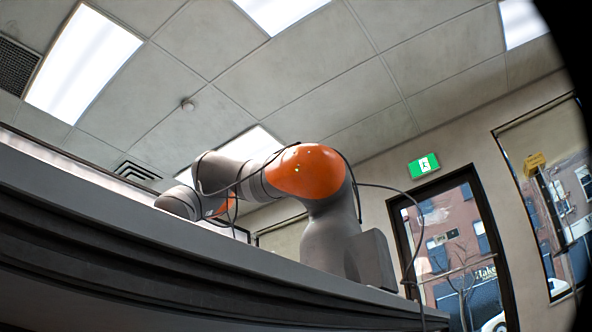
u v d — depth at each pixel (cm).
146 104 255.7
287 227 380.5
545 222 150.8
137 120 271.4
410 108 260.3
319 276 40.7
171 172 342.7
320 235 74.0
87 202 21.1
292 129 290.0
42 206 19.2
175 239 26.0
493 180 222.0
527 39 160.6
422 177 278.1
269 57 219.9
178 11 182.1
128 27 188.5
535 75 193.0
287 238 374.2
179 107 261.0
